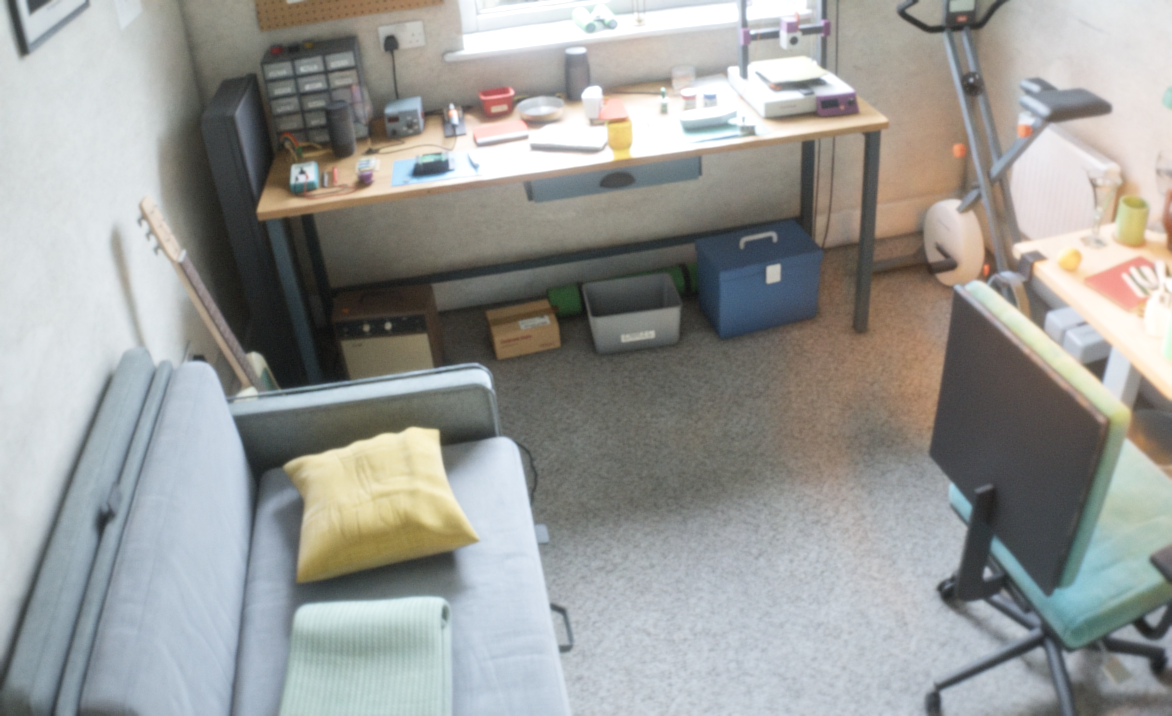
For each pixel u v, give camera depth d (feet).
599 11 10.443
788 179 11.390
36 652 3.690
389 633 4.876
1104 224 8.678
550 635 5.270
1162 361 5.336
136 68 7.597
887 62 10.965
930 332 9.969
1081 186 8.857
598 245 11.300
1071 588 4.756
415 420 6.895
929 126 11.446
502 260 11.155
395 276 10.994
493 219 10.910
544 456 8.746
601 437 8.939
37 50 5.529
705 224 11.443
